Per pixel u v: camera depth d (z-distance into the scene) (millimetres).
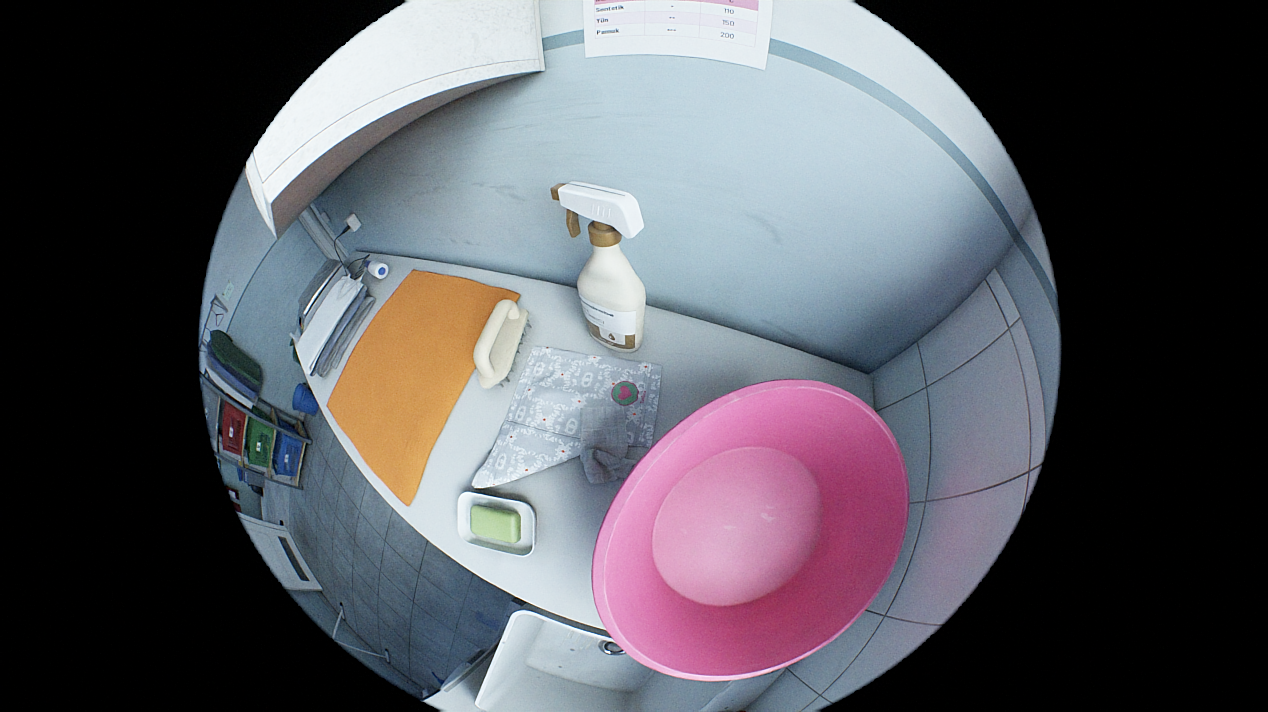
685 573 249
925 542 94
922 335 260
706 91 148
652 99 173
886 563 116
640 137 220
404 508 272
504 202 361
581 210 222
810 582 189
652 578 230
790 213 239
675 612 188
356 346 432
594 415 362
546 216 372
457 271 550
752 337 442
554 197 226
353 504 800
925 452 188
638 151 238
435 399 372
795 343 438
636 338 389
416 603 531
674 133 205
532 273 529
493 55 86
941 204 101
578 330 452
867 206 176
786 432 304
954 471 113
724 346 433
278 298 654
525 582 237
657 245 364
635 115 195
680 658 105
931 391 216
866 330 328
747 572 240
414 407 363
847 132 120
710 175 239
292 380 911
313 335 371
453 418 367
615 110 194
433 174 317
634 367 410
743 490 310
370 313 498
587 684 202
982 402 99
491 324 361
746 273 349
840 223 215
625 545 204
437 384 386
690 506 303
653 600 193
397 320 467
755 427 300
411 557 725
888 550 129
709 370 411
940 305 197
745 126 170
